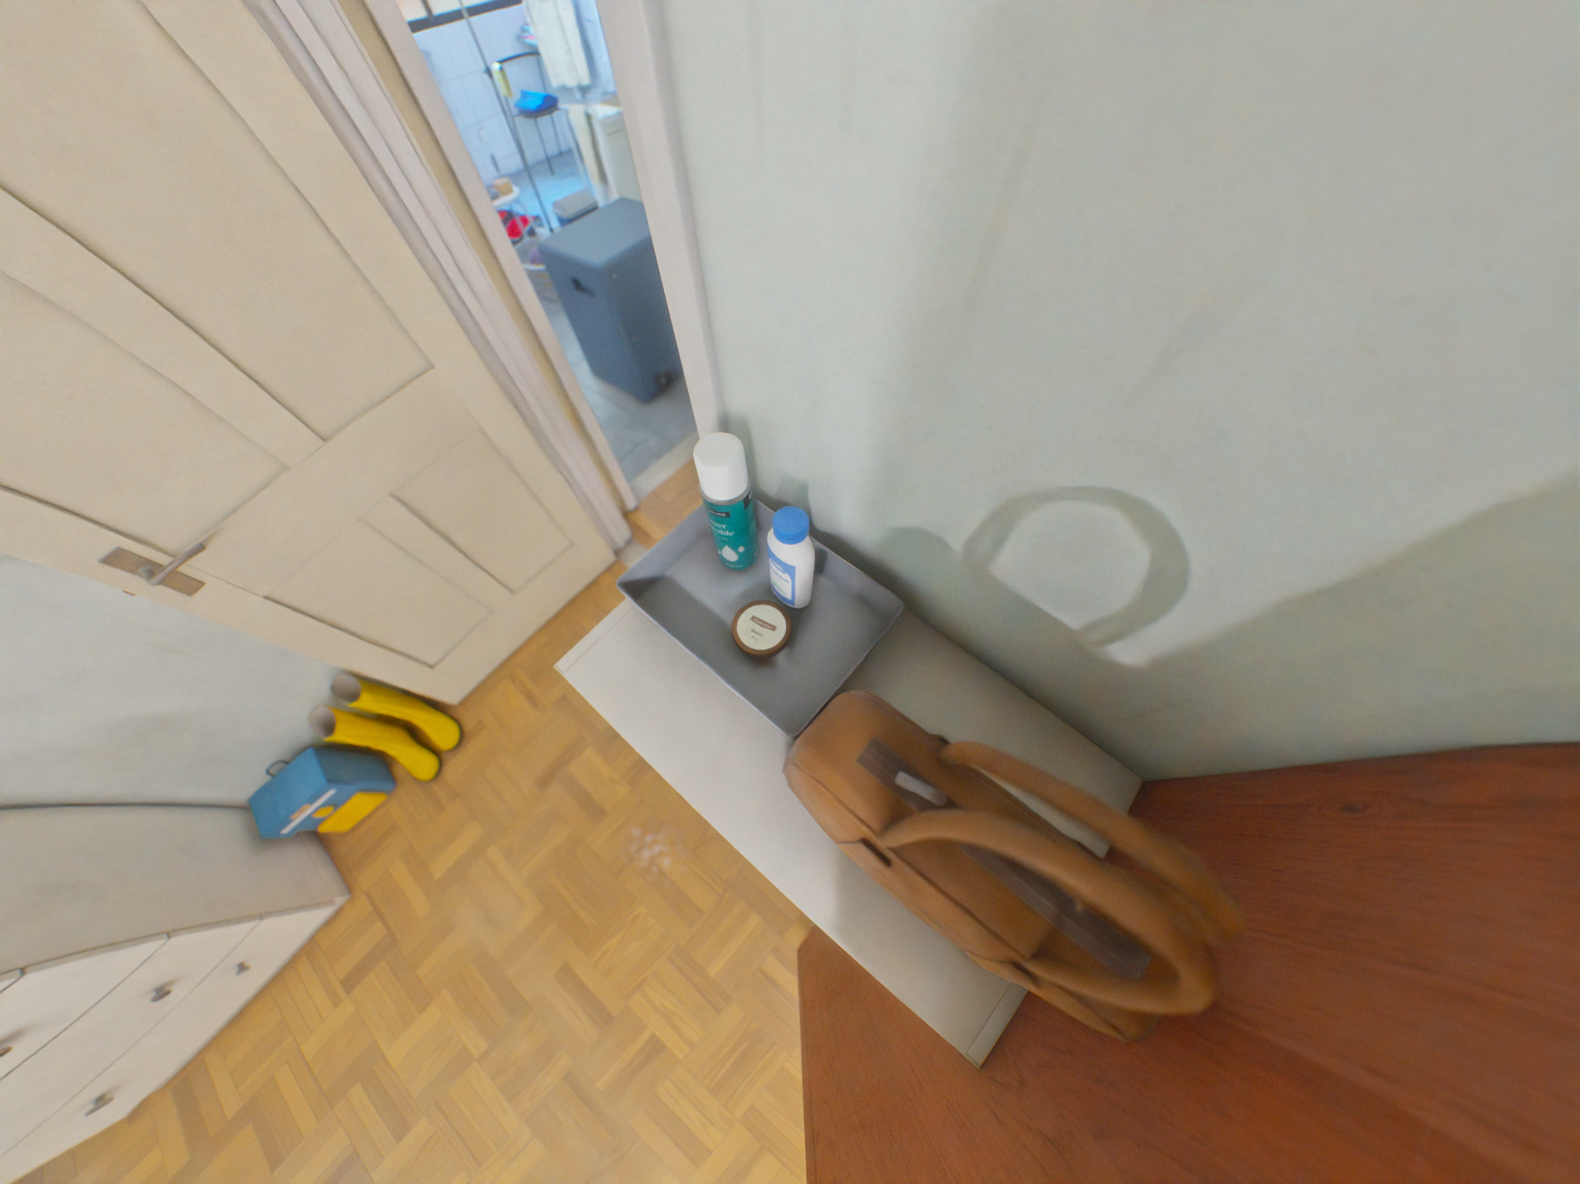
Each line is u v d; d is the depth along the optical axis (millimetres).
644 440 2140
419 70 667
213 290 582
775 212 263
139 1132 1095
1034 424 259
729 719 486
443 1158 1078
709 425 501
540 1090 1155
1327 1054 171
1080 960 223
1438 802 195
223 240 560
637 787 1502
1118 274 176
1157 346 186
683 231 308
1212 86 119
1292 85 110
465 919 1341
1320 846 238
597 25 2072
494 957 1298
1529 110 96
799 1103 1139
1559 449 123
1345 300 132
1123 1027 211
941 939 397
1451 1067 142
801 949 1180
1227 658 277
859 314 283
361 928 1326
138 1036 934
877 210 224
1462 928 161
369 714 1513
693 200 293
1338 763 260
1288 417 169
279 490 811
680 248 321
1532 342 114
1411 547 165
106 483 607
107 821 924
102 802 946
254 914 1051
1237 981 229
